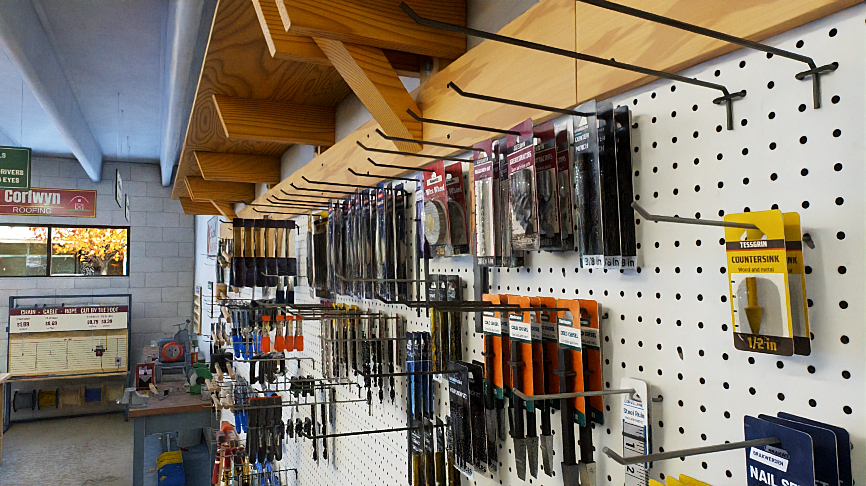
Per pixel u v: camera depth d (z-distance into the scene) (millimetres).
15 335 7039
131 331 7892
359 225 1226
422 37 1047
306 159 2227
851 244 433
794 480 405
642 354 616
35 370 7106
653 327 603
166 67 4163
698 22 535
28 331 7049
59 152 7320
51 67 3929
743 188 514
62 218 7621
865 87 427
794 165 473
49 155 7507
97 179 7555
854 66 434
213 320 5526
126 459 5861
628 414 601
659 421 601
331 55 1085
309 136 1837
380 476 1310
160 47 3887
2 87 4721
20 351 7052
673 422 578
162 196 8128
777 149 486
